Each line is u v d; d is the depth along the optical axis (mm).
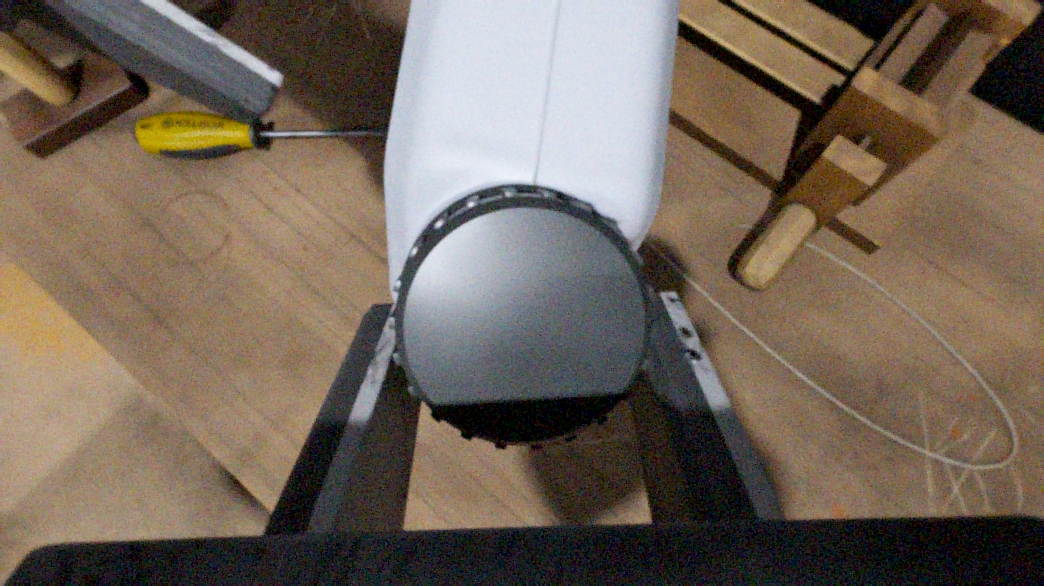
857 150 370
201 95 152
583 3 115
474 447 435
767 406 432
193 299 476
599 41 115
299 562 52
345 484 73
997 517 52
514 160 109
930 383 430
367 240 481
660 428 87
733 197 474
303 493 72
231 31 541
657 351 96
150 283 482
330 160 502
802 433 426
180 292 478
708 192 476
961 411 424
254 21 542
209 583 51
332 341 461
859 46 430
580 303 87
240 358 462
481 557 52
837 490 415
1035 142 473
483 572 51
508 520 421
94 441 1310
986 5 372
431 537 54
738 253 462
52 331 1381
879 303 447
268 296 474
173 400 456
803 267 456
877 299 447
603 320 88
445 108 110
